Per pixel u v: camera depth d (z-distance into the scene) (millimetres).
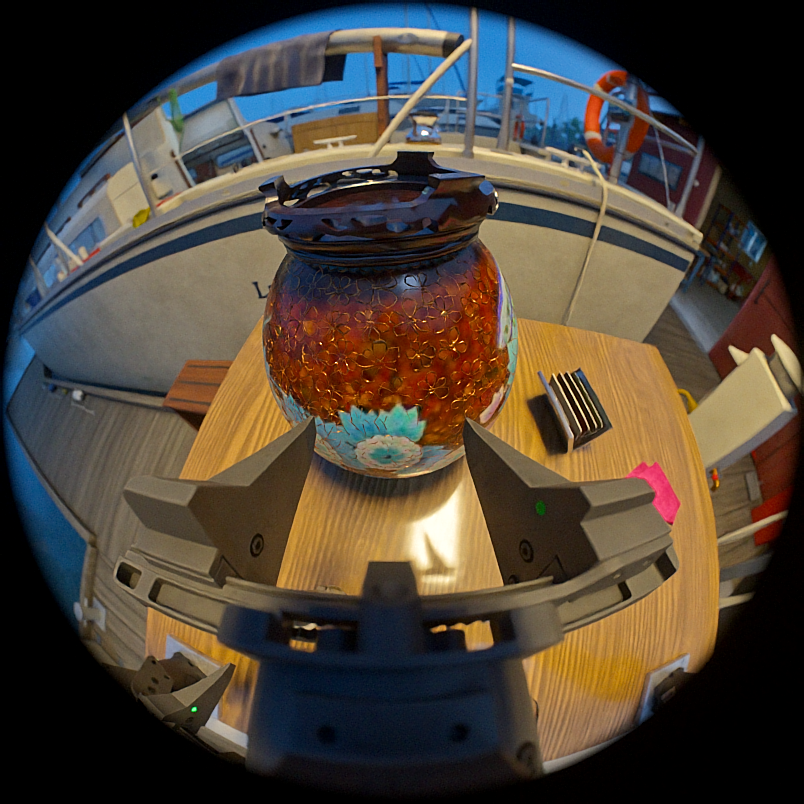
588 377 383
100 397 1546
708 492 249
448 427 157
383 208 85
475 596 55
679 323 1987
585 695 137
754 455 983
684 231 486
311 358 133
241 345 1105
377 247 100
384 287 117
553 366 396
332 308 121
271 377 167
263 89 425
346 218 85
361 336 123
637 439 317
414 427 149
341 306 120
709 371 1596
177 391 789
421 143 579
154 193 950
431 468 196
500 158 534
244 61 303
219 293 857
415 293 119
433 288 121
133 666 489
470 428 117
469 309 129
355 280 117
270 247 719
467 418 125
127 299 847
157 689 74
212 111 1216
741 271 2204
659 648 142
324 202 152
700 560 194
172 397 773
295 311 129
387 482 303
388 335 123
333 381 135
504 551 86
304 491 297
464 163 509
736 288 2588
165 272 748
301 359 136
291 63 339
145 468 1218
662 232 519
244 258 743
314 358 132
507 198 569
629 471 291
